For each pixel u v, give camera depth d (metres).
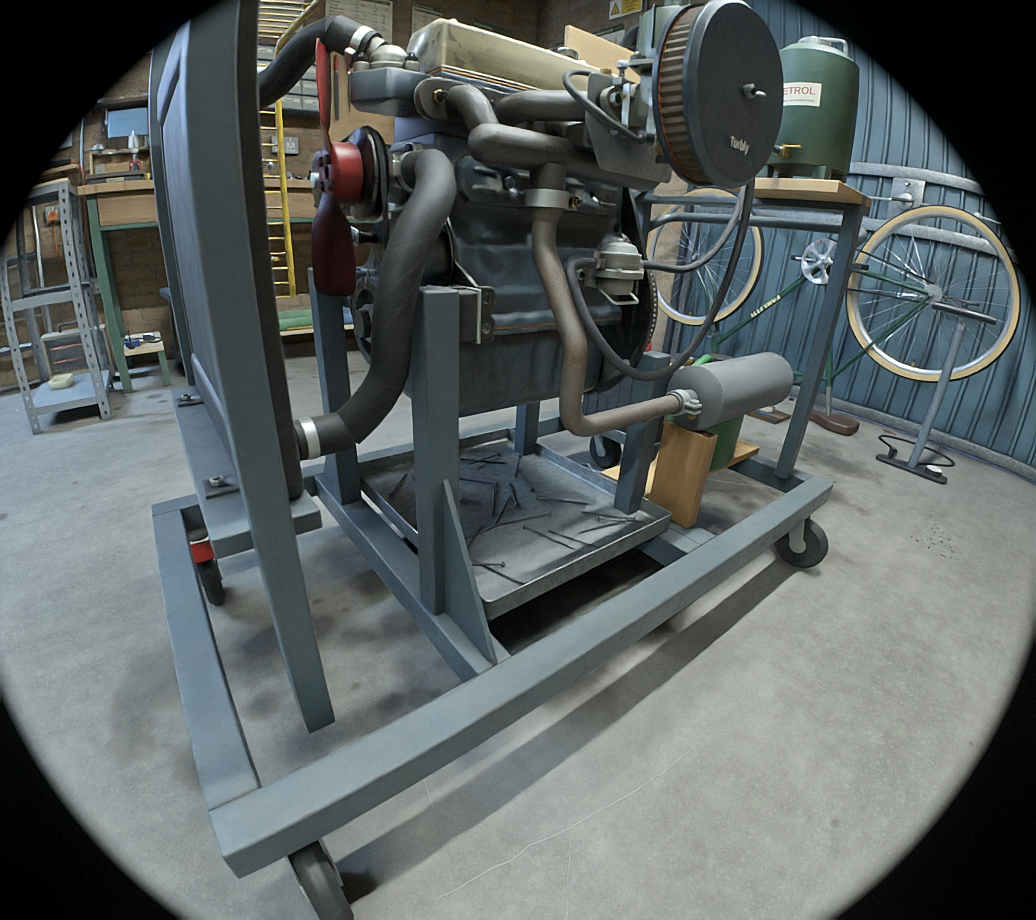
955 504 1.409
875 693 0.760
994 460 1.717
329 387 0.768
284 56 0.494
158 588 0.924
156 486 1.293
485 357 0.649
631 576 1.044
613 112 0.466
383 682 0.768
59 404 1.609
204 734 0.451
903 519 1.311
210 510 0.400
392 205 0.592
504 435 1.163
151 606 0.876
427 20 2.617
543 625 0.901
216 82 0.230
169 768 0.597
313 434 0.456
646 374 0.597
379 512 1.233
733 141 0.396
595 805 0.602
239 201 0.265
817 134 0.729
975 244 1.571
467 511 0.858
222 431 0.473
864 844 0.528
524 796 0.611
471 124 0.464
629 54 0.985
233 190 0.260
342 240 0.543
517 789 0.619
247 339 0.299
